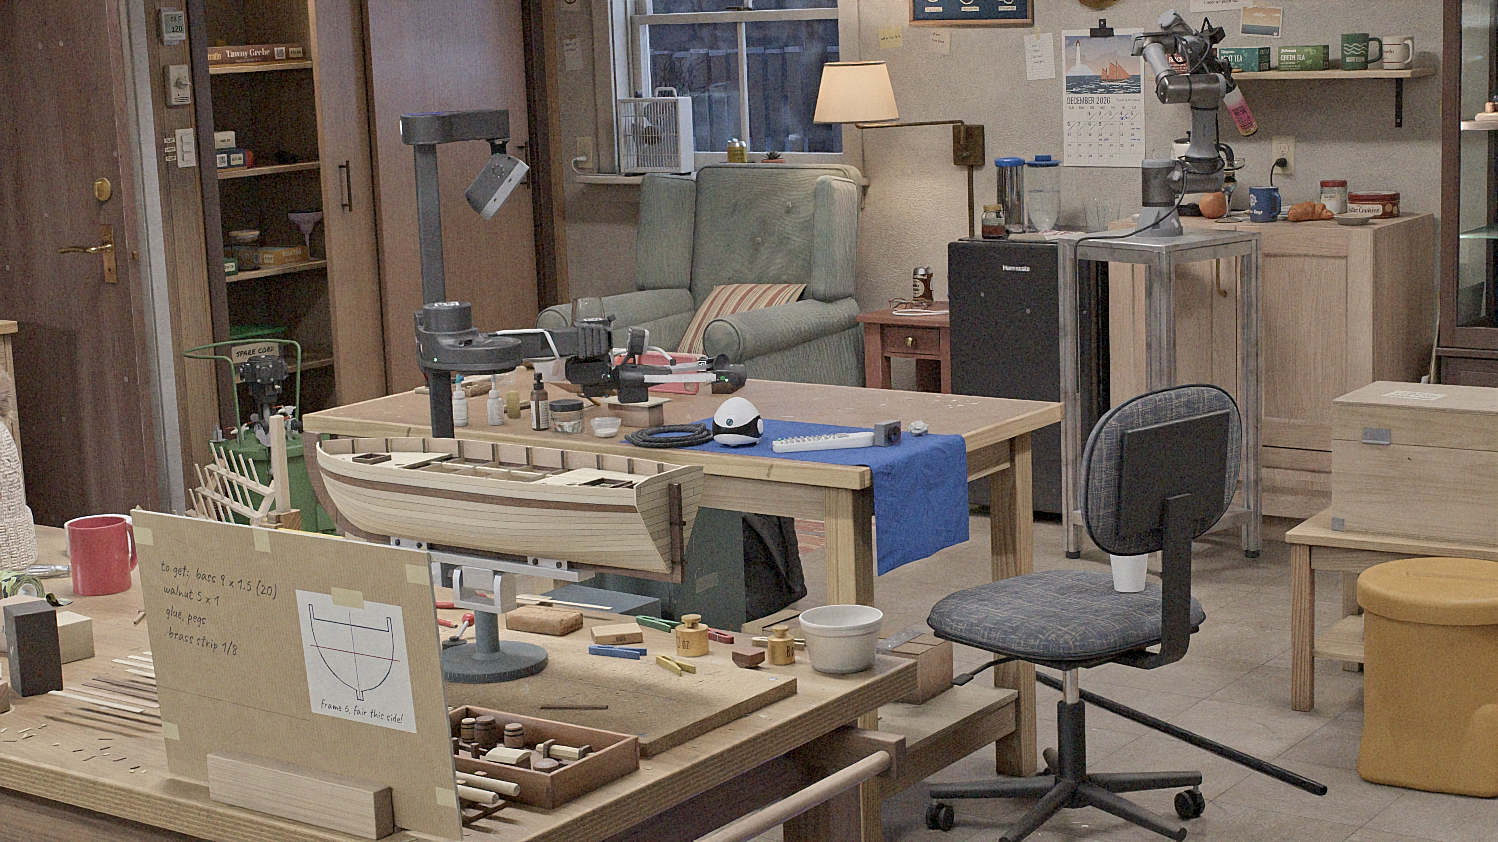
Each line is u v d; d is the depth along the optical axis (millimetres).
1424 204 6823
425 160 4154
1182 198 6363
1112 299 6940
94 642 3105
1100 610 4327
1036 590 4498
